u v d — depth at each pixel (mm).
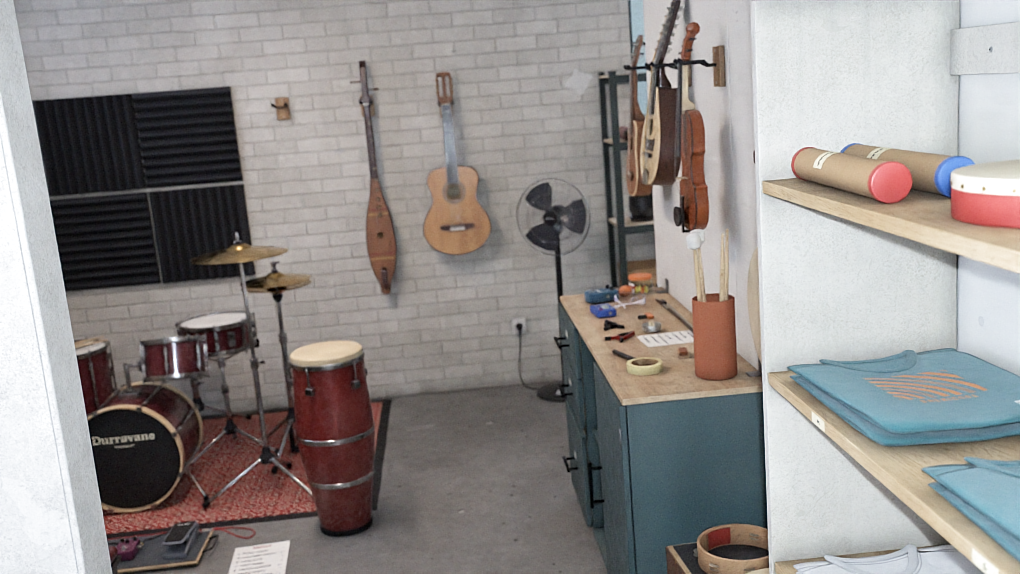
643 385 2799
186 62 5377
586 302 3882
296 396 3930
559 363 5853
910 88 1620
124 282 5525
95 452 4389
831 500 1747
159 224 5494
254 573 3775
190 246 5523
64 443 1706
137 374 5676
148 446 4402
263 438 4470
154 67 5370
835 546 1764
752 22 1593
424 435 5116
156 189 5491
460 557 3764
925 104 1627
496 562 3702
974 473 1155
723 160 3012
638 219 5446
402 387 5808
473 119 5548
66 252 5482
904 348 1704
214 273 5568
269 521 4227
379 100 5491
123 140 5389
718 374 2784
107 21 5309
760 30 1584
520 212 5458
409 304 5718
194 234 5523
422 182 5593
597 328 3470
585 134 5611
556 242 5417
